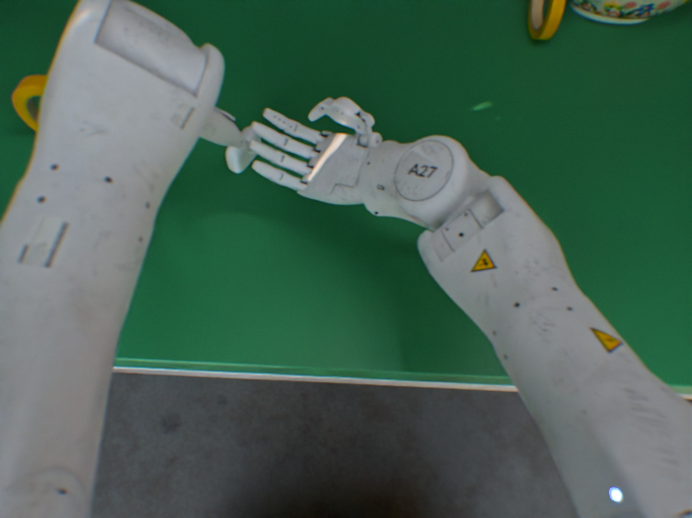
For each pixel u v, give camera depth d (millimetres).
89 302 304
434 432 1396
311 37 914
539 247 447
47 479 262
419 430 1397
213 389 1422
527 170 802
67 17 910
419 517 1301
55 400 274
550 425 368
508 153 815
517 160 810
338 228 740
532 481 1351
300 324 672
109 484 1303
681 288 721
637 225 765
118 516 1272
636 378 351
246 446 1359
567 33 949
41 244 300
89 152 330
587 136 839
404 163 538
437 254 501
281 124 669
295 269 707
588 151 824
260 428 1381
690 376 664
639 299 710
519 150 819
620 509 303
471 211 499
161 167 361
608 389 346
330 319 677
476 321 465
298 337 664
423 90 868
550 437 370
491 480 1348
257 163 657
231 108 832
